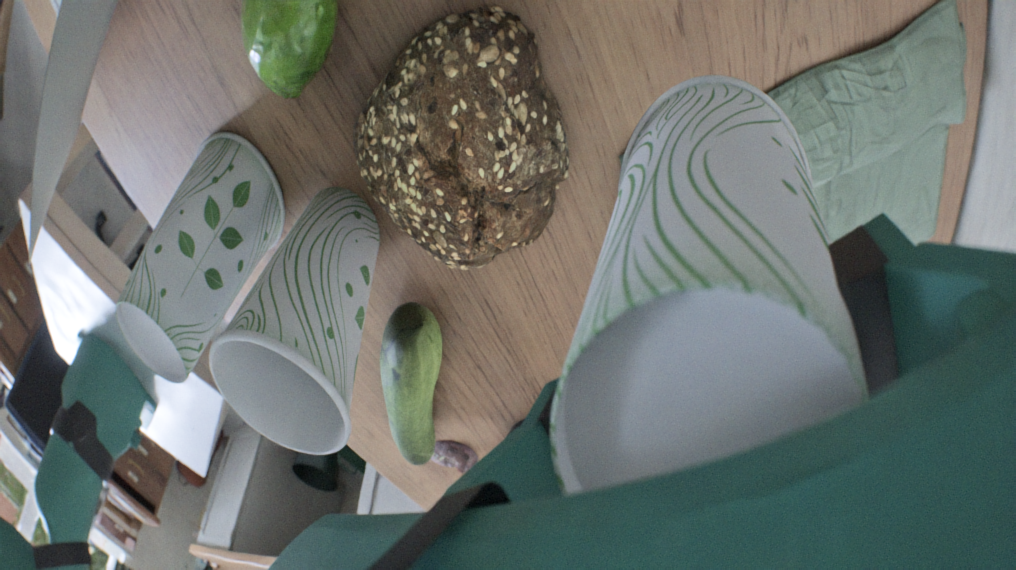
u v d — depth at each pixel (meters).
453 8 0.168
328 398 0.211
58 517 0.253
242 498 1.589
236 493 1.647
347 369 0.179
